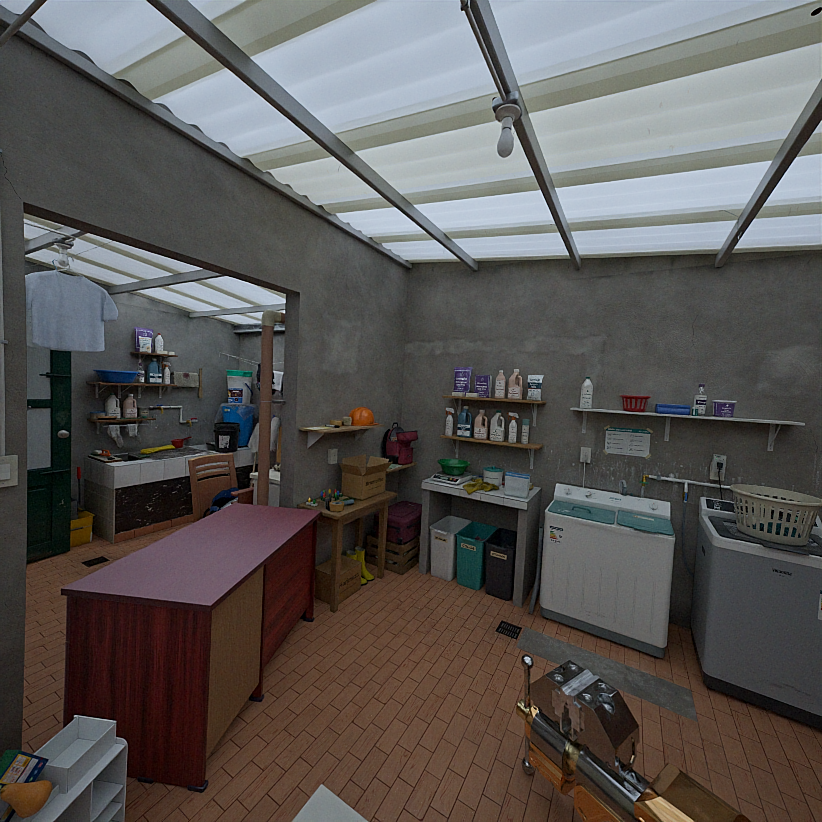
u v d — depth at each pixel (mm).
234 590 1615
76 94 1605
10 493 1512
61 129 1571
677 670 2332
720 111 1417
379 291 3492
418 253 3511
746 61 1187
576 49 1241
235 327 5263
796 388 2449
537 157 1671
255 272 2362
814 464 2418
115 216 1737
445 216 2655
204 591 1557
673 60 1237
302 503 2814
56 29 1491
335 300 2997
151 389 4424
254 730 1789
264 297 3837
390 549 3330
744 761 1785
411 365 3906
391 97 1584
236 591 1687
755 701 2079
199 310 4644
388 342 3677
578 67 1276
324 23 1246
